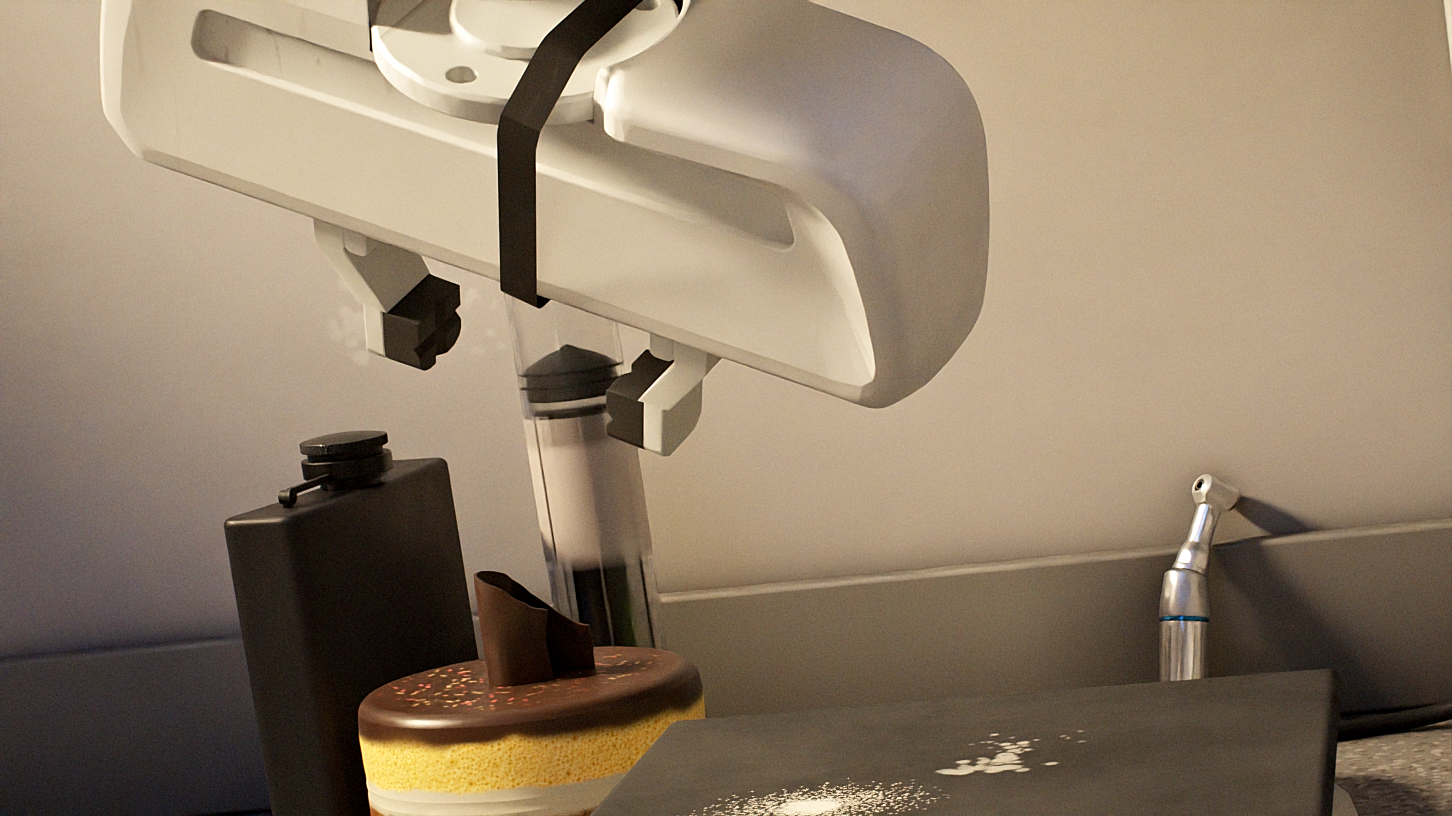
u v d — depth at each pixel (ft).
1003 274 3.476
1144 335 3.469
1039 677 3.500
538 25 2.408
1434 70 3.394
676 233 2.409
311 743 3.083
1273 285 3.446
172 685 3.610
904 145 2.316
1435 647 3.448
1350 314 3.442
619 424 2.610
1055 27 3.430
